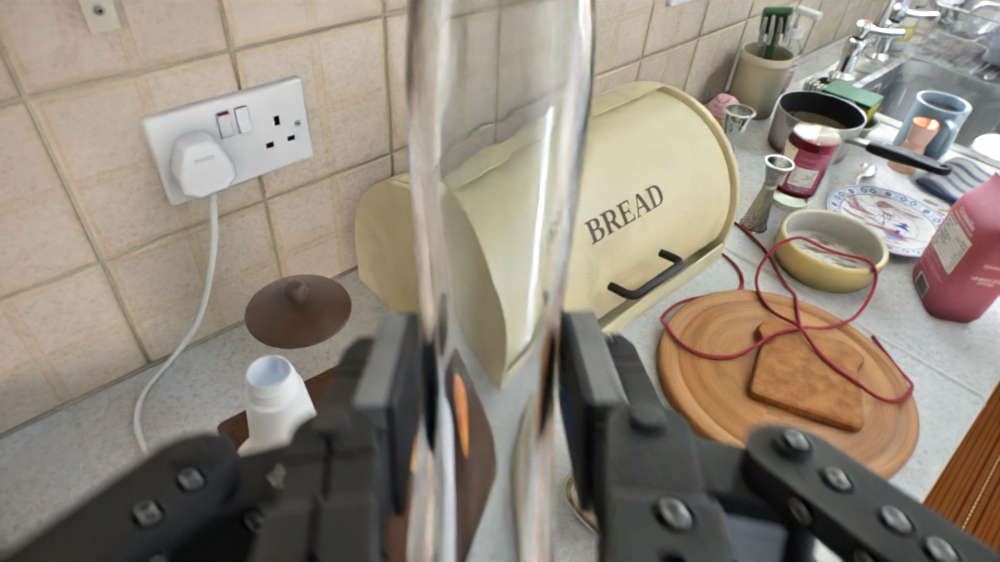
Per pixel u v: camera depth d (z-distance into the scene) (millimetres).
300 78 591
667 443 87
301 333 512
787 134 1038
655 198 693
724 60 1165
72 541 71
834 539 74
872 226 914
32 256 520
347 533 65
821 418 629
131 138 524
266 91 572
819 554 550
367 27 618
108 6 457
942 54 1478
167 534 76
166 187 558
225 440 88
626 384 110
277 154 616
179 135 540
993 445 1760
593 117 734
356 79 642
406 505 557
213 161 549
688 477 80
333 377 113
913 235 903
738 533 86
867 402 656
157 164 542
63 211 518
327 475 81
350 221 742
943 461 632
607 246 650
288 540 65
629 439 88
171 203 569
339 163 685
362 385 103
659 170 703
